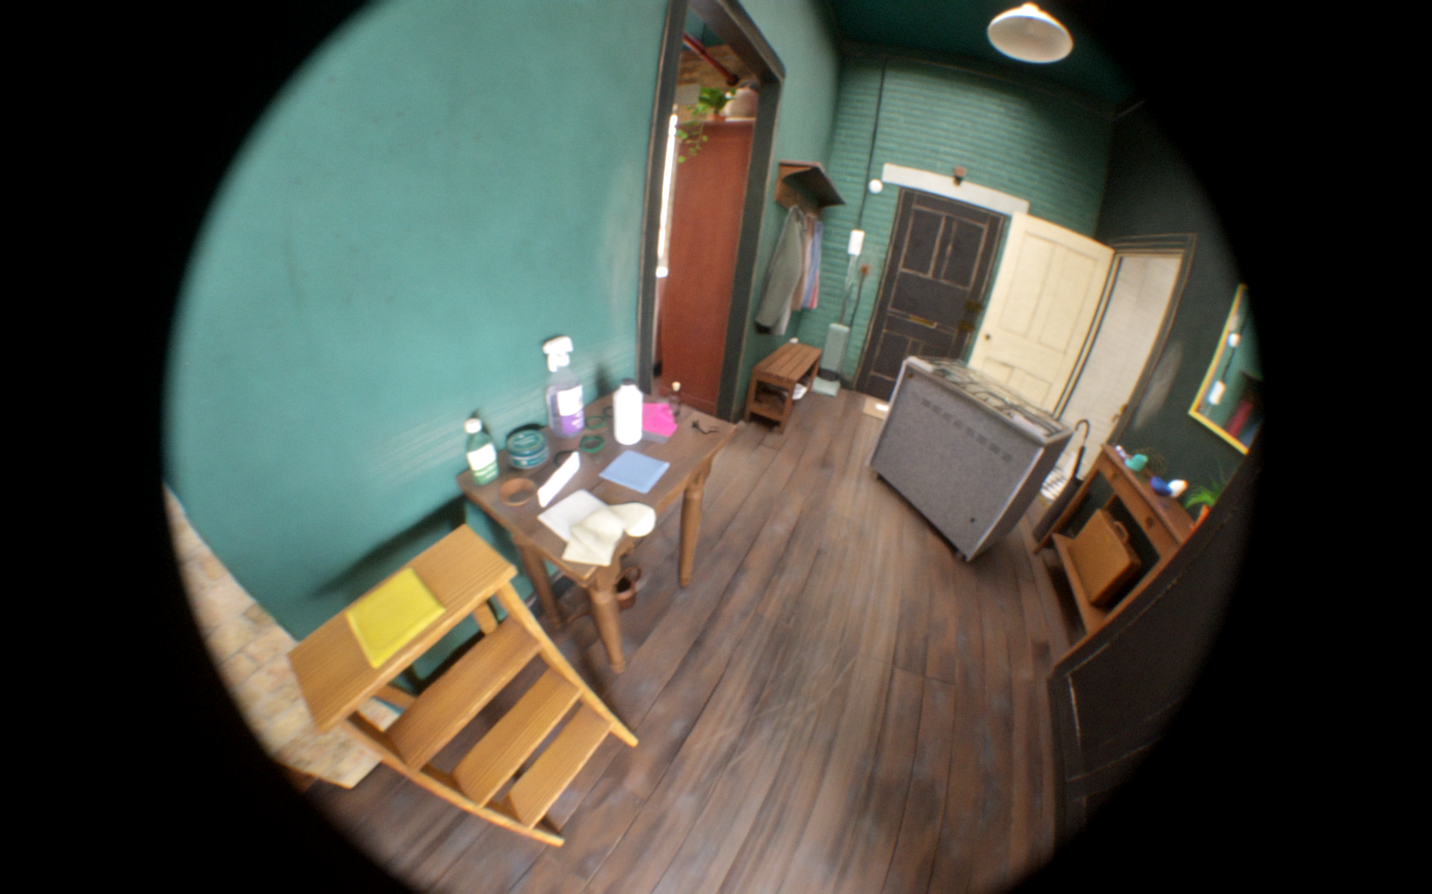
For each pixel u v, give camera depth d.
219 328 0.198
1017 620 1.219
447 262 0.532
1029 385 2.282
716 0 0.729
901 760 0.767
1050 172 1.731
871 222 2.718
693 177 1.975
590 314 0.955
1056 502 1.598
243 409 0.260
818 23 1.433
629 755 0.773
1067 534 1.608
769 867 0.509
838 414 2.962
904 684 1.014
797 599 1.354
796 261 2.022
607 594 0.737
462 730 0.706
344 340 0.402
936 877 0.406
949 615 1.278
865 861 0.498
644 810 0.635
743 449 2.311
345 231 0.337
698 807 0.660
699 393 2.686
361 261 0.383
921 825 0.565
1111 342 1.988
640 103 0.754
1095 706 0.589
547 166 0.629
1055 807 0.464
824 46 1.656
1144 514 0.830
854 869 0.481
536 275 0.739
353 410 0.450
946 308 2.719
